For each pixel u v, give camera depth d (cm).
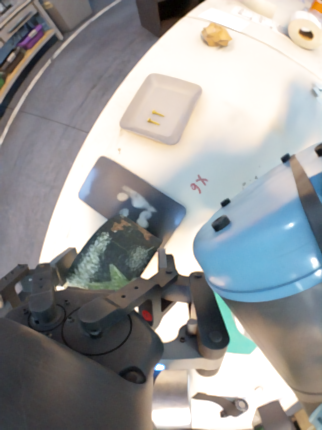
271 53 20.7
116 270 12.4
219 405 21.5
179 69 21.9
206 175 22.0
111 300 7.0
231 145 21.8
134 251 13.7
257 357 22.0
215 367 5.2
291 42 20.1
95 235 13.2
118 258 12.9
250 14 20.2
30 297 5.9
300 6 18.1
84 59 98.2
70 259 13.3
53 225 23.4
